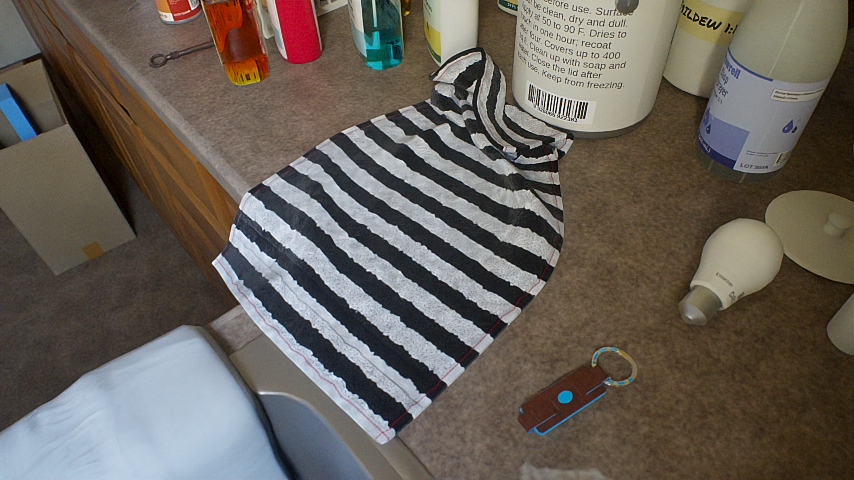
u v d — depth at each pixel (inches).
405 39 31.19
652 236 20.62
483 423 16.11
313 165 23.60
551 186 22.38
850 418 15.57
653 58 22.13
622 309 18.52
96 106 59.86
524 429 15.93
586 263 19.90
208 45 31.10
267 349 17.96
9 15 94.33
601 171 23.13
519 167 23.18
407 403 16.43
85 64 49.99
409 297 19.02
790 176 22.47
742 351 17.24
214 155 24.98
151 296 65.29
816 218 20.55
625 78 22.29
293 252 20.56
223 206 31.54
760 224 17.70
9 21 94.82
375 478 15.07
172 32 33.21
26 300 65.63
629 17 20.33
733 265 17.27
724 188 22.16
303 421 17.64
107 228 68.48
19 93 69.00
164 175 42.39
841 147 23.57
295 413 17.43
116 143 63.42
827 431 15.36
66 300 65.39
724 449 15.22
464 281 19.37
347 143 24.81
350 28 32.36
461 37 27.27
